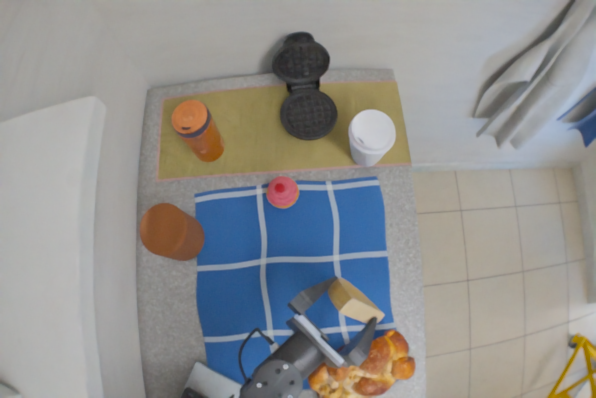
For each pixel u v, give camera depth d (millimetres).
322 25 761
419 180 1772
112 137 732
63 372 198
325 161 851
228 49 827
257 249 815
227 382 739
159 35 738
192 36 761
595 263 1535
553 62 736
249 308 788
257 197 839
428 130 1331
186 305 794
